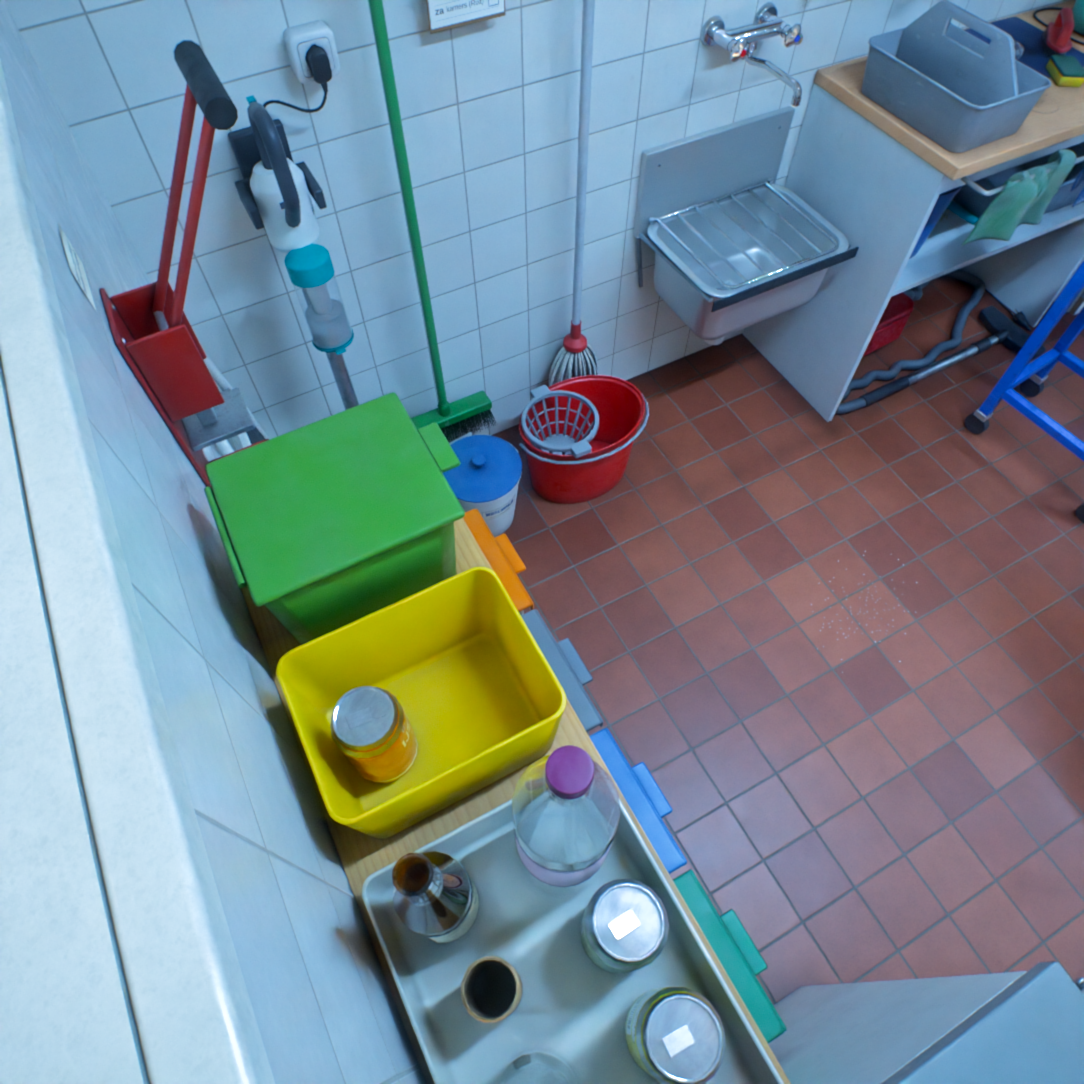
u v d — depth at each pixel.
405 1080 0.549
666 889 0.642
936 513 2.227
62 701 0.283
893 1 1.817
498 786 0.738
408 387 2.056
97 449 0.503
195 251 1.476
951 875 1.696
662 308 2.320
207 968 0.235
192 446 0.911
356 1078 0.431
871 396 2.423
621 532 2.199
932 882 1.689
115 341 0.748
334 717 0.654
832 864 1.713
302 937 0.460
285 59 1.288
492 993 0.639
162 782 0.267
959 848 1.727
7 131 0.502
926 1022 0.875
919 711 1.904
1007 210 1.766
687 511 2.237
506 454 2.054
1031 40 1.957
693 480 2.297
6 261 0.422
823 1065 0.957
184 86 1.244
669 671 1.969
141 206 1.360
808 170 2.042
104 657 0.291
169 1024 0.226
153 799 0.263
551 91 1.579
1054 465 2.320
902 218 1.833
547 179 1.749
